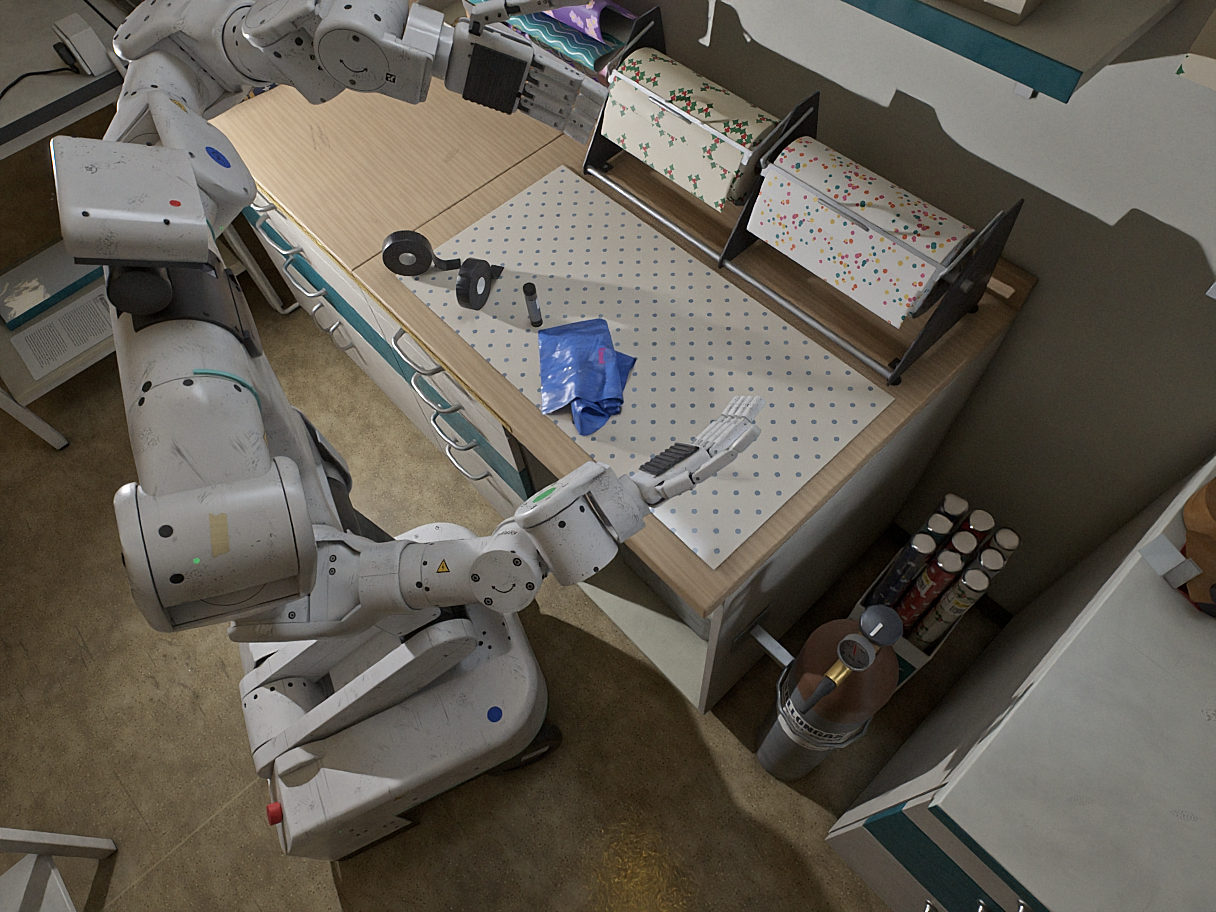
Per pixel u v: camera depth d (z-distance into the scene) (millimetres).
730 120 1210
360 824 1477
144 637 2015
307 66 812
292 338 2501
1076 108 988
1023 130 1059
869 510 1499
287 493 629
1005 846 840
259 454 642
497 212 1427
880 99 1201
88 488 2263
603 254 1354
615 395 1158
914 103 1160
